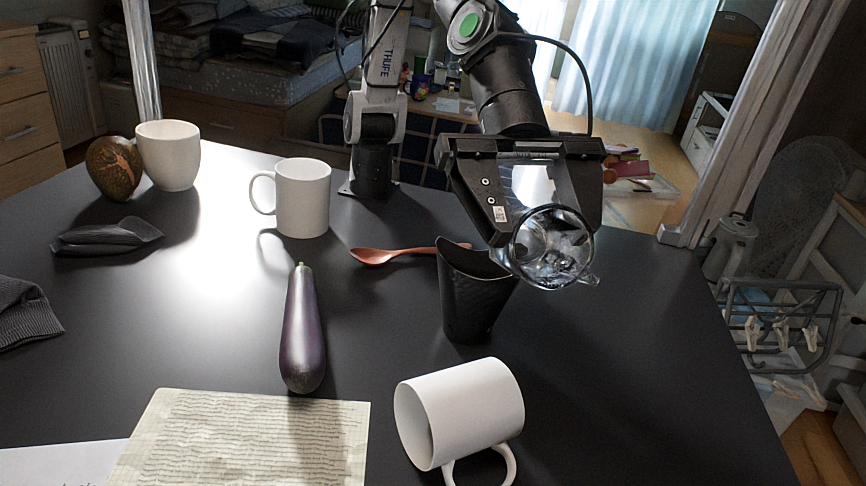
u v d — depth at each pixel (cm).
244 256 74.5
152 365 55.8
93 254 69.4
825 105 212.5
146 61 97.2
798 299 190.2
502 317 70.7
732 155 85.5
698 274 87.5
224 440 49.2
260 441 49.7
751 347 125.1
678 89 408.7
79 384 52.5
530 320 71.0
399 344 63.5
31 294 60.4
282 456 48.7
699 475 53.4
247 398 53.7
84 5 264.3
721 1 396.2
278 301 67.2
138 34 94.7
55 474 44.5
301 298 61.9
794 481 54.4
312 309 61.0
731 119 83.4
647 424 58.2
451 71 419.9
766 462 56.0
